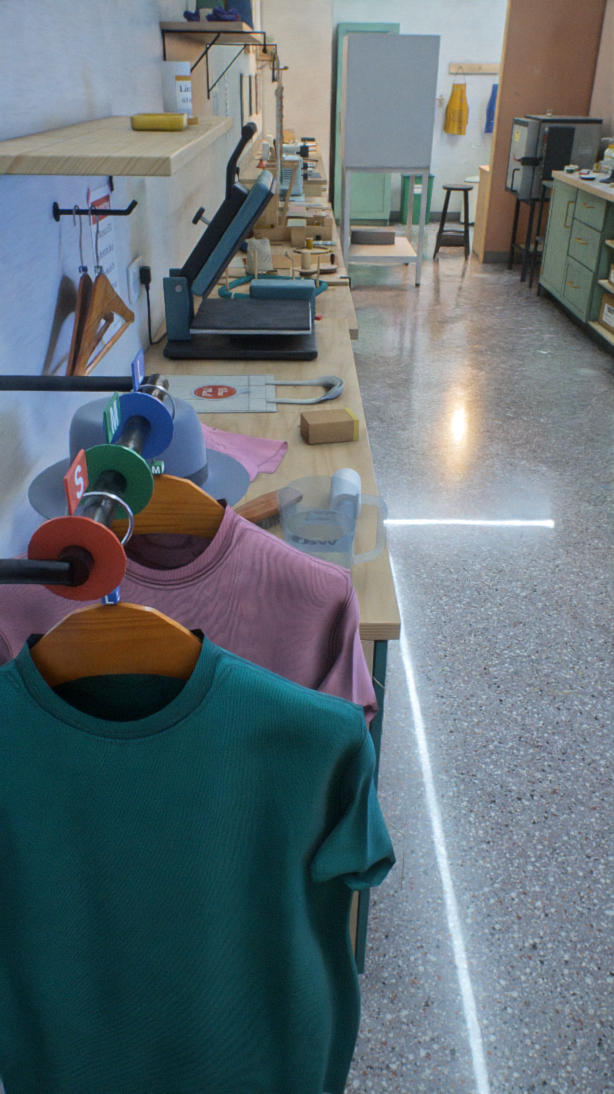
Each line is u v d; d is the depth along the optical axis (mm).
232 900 856
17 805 758
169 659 704
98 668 706
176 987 912
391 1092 1417
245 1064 1008
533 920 1708
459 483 3527
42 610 969
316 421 1651
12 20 1178
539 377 4774
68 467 1254
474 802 1983
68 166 960
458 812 1955
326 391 1944
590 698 2318
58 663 702
